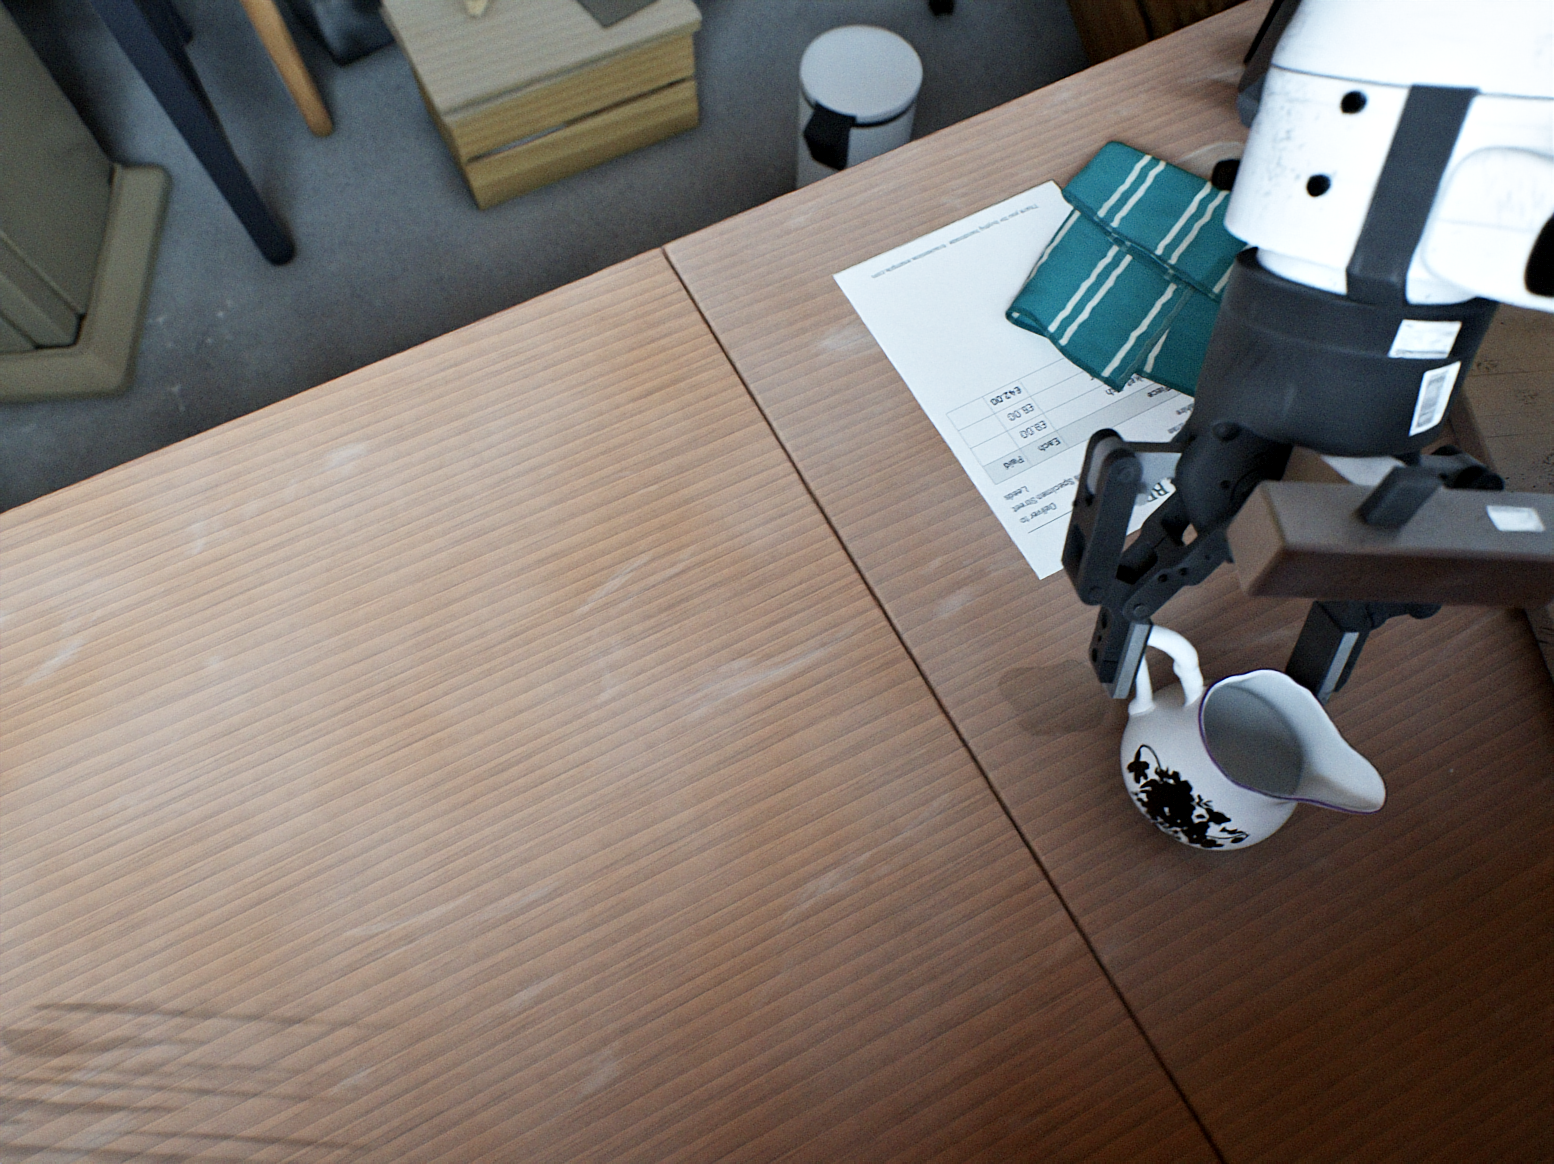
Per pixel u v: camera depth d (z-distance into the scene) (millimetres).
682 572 506
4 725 474
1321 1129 414
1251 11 657
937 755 471
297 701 479
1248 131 619
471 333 559
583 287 572
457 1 1568
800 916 444
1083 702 481
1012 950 439
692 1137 411
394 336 1590
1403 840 458
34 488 1484
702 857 453
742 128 1759
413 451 531
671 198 1699
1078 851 455
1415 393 306
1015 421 540
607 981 433
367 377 548
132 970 434
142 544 510
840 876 450
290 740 472
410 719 476
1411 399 307
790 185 1711
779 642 492
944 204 596
